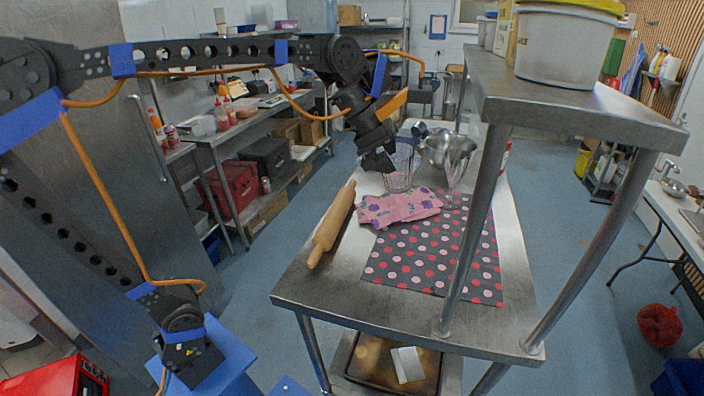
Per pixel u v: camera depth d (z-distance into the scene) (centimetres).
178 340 38.3
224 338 52.6
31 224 57.5
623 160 229.5
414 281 63.3
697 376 89.3
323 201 252.6
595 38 26.4
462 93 128.2
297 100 225.5
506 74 37.9
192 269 127.6
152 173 100.1
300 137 312.9
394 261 68.8
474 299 58.3
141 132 92.2
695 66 143.9
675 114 169.4
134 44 22.9
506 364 54.0
